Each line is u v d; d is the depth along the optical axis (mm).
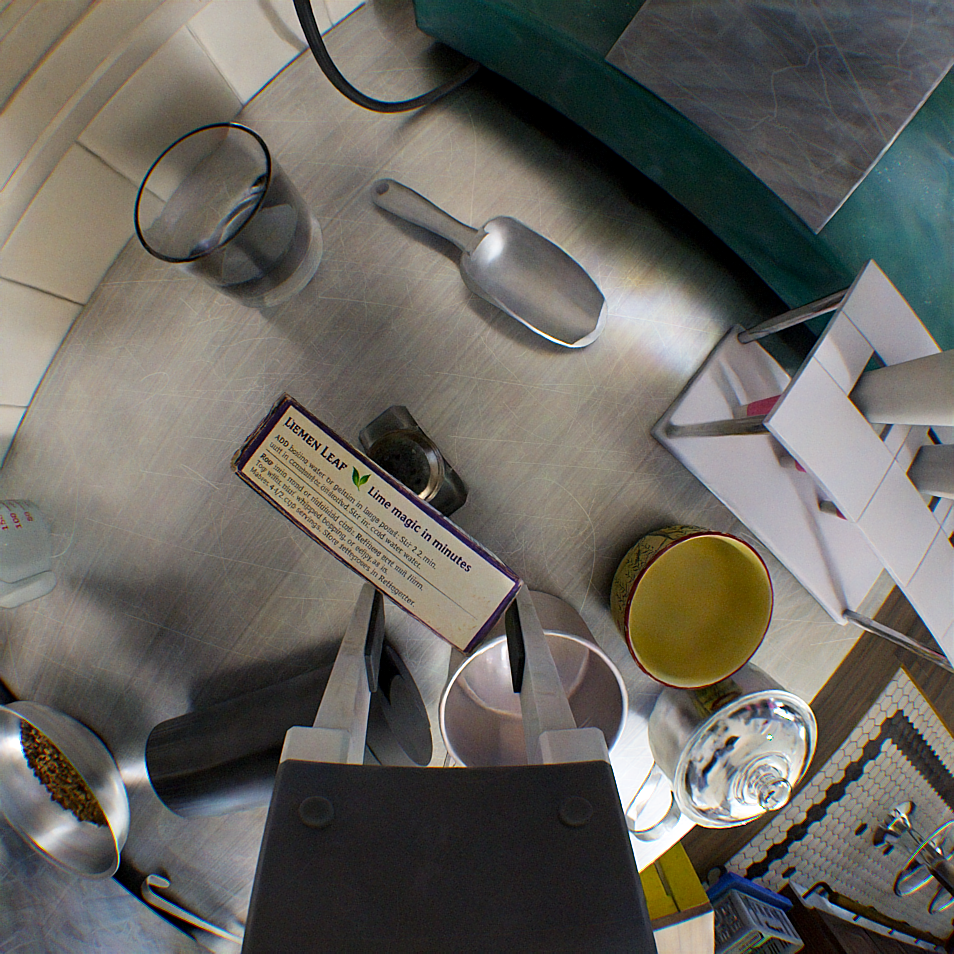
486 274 298
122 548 309
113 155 231
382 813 79
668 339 301
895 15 80
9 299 230
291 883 64
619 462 306
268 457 142
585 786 85
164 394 304
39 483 307
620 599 265
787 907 1165
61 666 315
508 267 297
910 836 1156
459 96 292
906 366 139
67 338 301
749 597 271
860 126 136
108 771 278
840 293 184
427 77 291
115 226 278
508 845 74
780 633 312
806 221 210
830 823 1284
